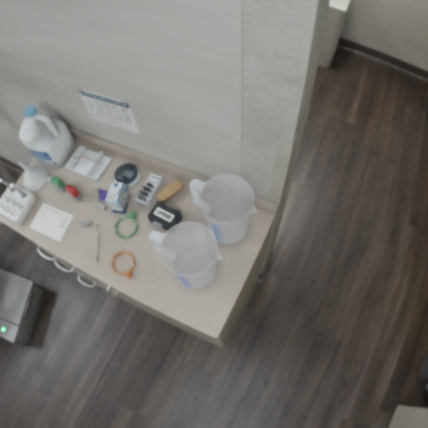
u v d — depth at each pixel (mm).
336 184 2163
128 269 1113
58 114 1270
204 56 707
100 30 755
